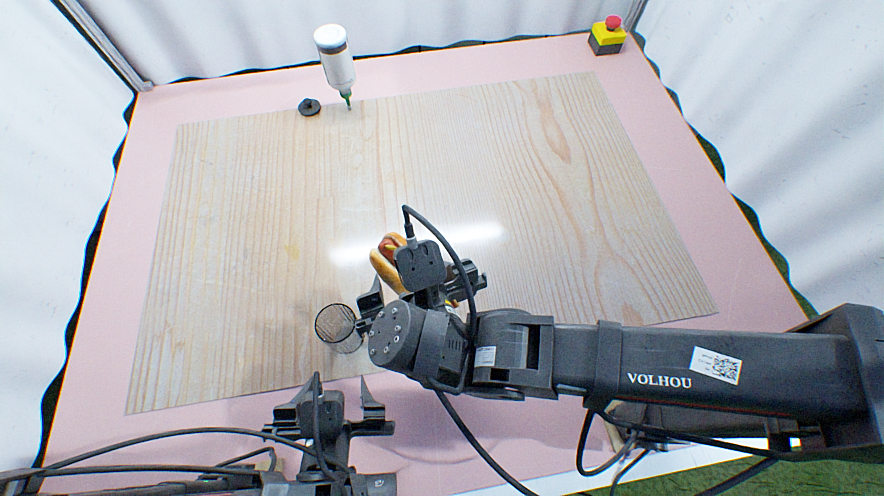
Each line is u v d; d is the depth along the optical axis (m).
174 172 0.868
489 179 0.847
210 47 0.947
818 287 0.685
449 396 0.647
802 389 0.235
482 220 0.800
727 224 0.790
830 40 0.614
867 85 0.559
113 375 0.669
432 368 0.318
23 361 0.612
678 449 0.608
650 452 0.605
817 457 0.262
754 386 0.245
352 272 0.750
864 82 0.561
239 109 0.958
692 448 0.609
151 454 0.612
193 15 0.876
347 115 0.940
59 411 0.643
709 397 0.253
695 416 0.403
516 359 0.307
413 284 0.388
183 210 0.821
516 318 0.320
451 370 0.335
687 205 0.813
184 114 0.953
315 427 0.374
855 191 0.605
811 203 0.674
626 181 0.840
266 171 0.865
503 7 0.985
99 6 0.819
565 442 0.613
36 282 0.653
